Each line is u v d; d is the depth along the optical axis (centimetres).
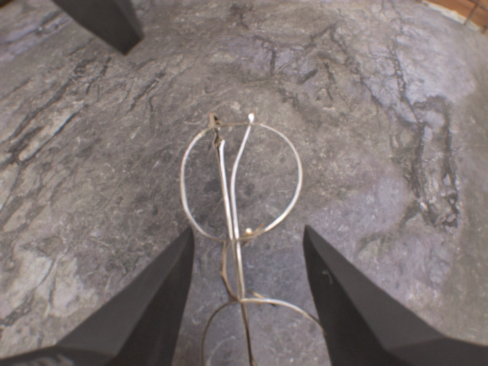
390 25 32.9
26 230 15.8
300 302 14.7
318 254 8.0
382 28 32.0
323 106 22.9
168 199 17.7
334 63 26.5
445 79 27.2
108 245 15.8
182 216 17.1
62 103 22.1
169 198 17.7
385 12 35.2
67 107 21.8
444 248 16.6
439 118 23.4
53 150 19.3
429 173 19.9
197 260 15.7
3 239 15.3
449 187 19.3
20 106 21.8
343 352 6.4
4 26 31.0
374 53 28.3
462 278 15.5
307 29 29.9
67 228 16.1
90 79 23.8
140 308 5.7
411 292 15.1
